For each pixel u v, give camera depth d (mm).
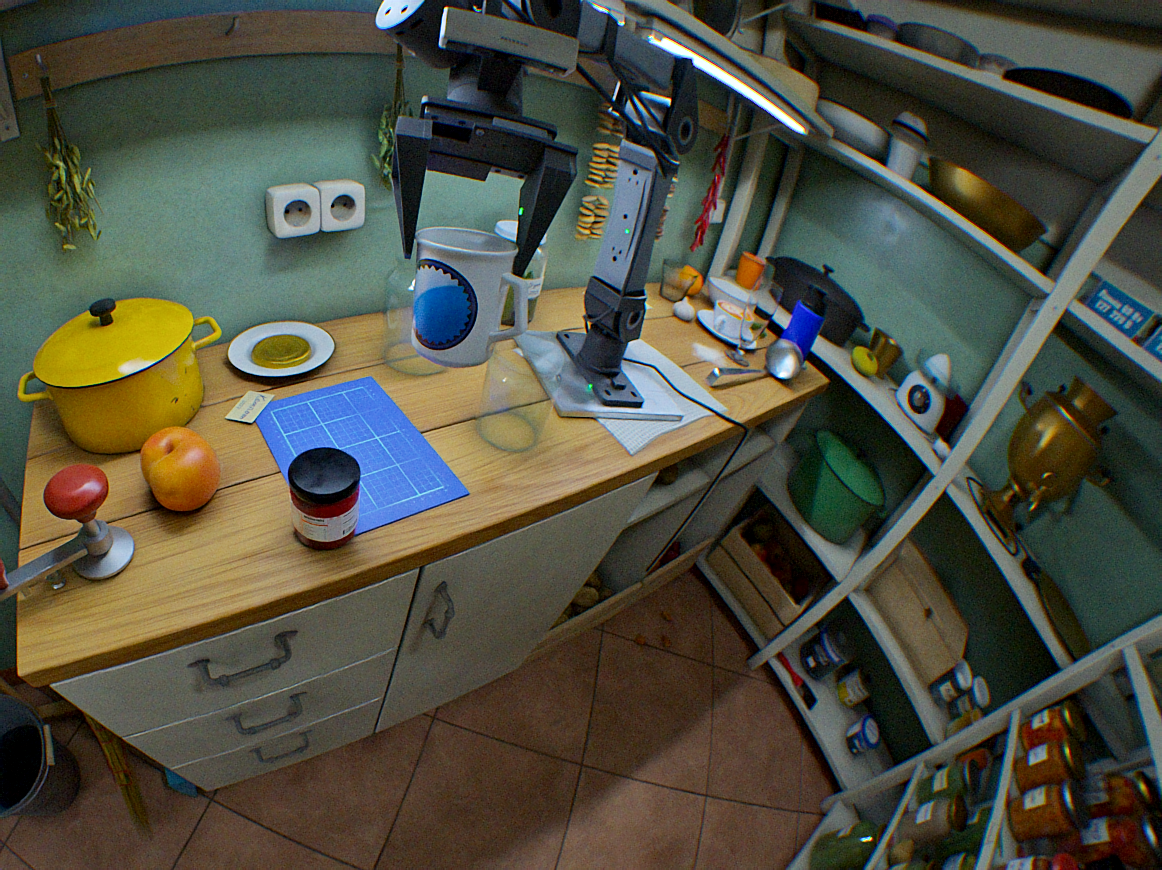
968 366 412
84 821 967
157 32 370
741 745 971
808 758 878
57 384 485
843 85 418
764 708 1025
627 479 549
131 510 511
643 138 247
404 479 526
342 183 585
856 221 619
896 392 609
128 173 501
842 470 770
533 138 262
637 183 435
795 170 718
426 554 477
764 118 588
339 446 563
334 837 962
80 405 508
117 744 790
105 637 410
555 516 539
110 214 531
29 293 560
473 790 1016
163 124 471
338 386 642
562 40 193
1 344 591
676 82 295
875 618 686
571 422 592
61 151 421
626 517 651
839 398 886
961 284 361
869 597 725
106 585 447
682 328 800
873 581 719
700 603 1296
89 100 414
